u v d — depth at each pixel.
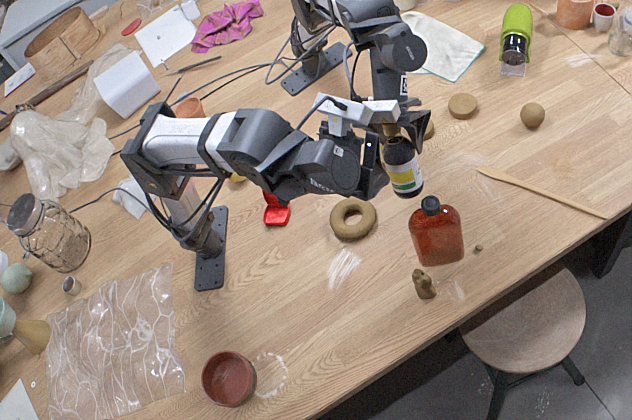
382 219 1.075
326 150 0.584
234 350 0.944
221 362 0.925
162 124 0.605
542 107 1.156
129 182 1.038
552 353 1.228
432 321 0.990
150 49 1.290
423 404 1.695
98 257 1.008
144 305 0.946
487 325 1.250
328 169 0.586
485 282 1.027
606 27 1.319
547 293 1.290
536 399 1.719
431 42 1.268
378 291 1.010
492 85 1.237
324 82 1.229
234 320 0.969
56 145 1.035
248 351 0.945
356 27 0.705
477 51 1.271
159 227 1.047
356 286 1.012
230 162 0.581
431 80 1.238
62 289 0.969
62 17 1.211
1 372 0.870
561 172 1.139
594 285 1.896
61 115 1.119
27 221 0.810
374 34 0.715
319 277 1.016
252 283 1.004
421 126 0.852
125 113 1.150
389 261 1.037
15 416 0.831
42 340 0.896
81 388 0.881
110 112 1.188
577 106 1.220
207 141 0.570
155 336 0.932
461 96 1.189
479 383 1.734
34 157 1.029
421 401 1.699
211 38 1.286
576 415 1.701
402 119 0.773
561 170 1.142
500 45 1.242
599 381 1.751
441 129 1.176
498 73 1.255
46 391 0.868
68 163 1.059
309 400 0.915
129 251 1.019
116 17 1.366
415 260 1.040
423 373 1.739
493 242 1.063
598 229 1.108
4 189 1.077
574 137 1.181
